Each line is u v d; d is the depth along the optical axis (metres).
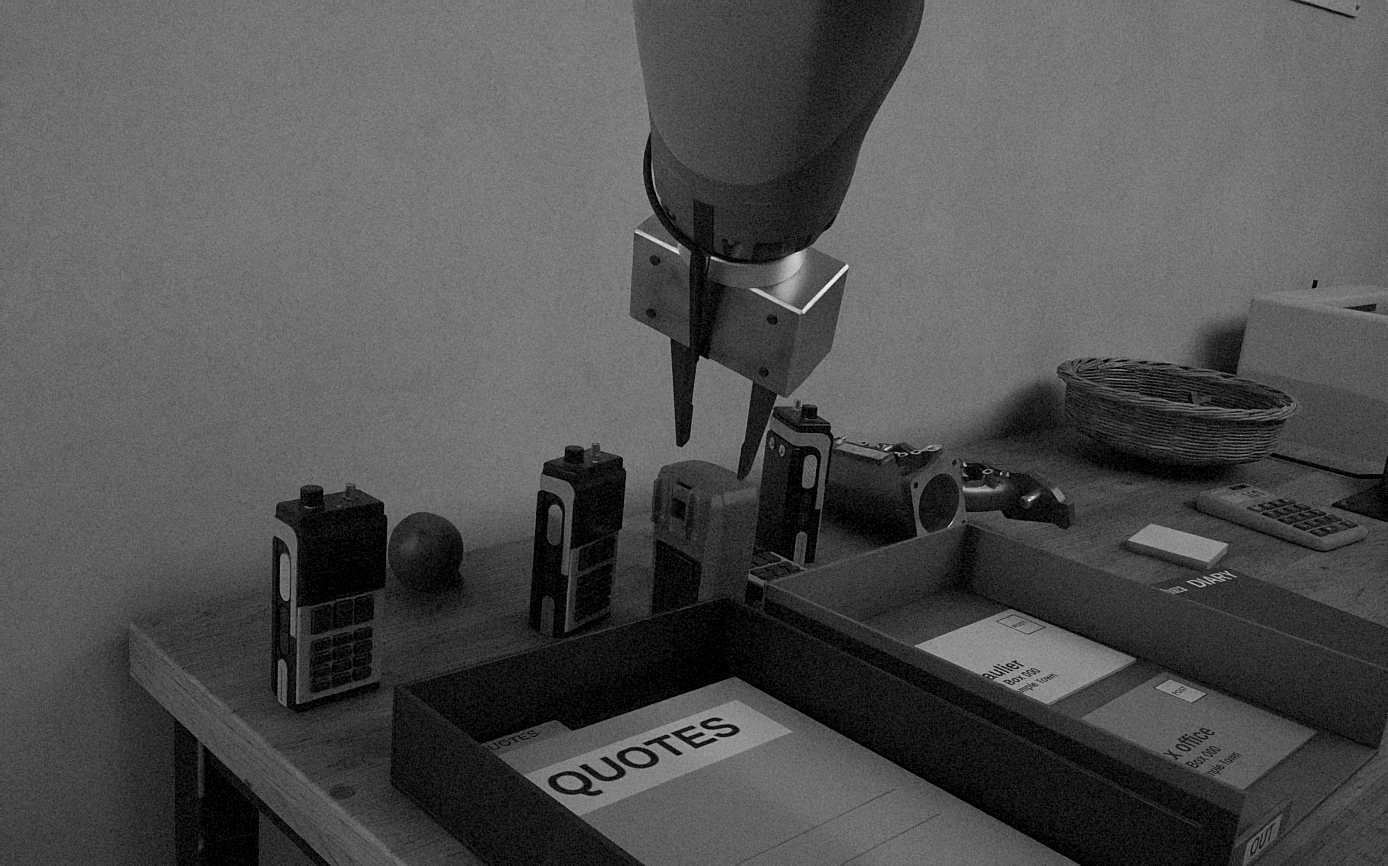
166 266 0.853
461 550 0.955
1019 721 0.765
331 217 0.927
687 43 0.549
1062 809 0.692
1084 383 1.520
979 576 1.070
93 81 0.792
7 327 0.793
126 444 0.864
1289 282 2.205
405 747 0.697
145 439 0.872
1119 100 1.656
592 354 1.135
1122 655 0.969
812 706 0.819
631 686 0.825
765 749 0.767
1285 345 1.909
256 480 0.938
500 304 1.051
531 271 1.065
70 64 0.781
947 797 0.734
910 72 1.345
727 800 0.708
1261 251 2.090
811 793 0.723
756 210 0.614
